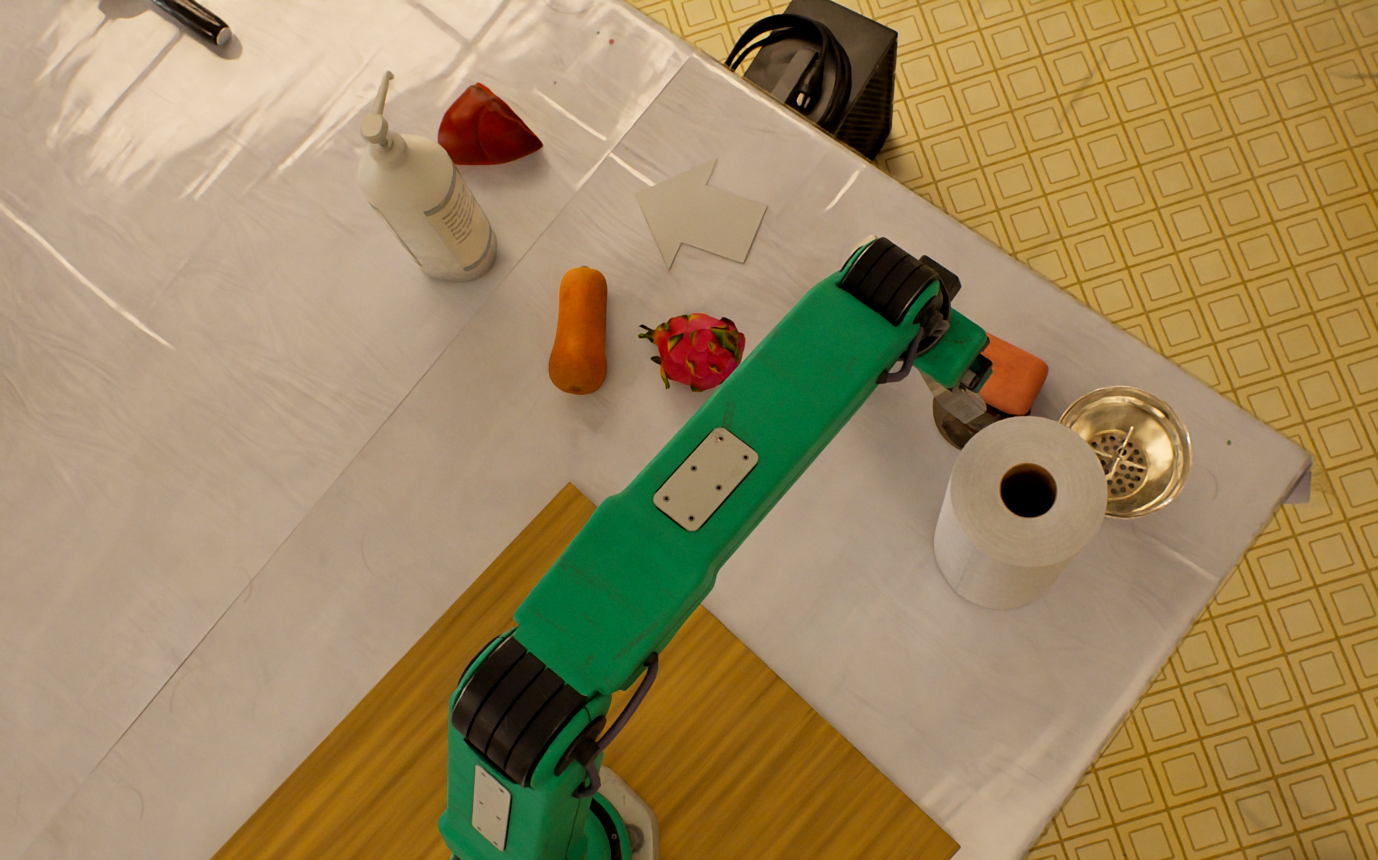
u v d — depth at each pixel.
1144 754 1.991
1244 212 2.175
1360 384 2.088
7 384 1.514
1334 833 1.937
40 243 1.554
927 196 2.241
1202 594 1.317
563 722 0.769
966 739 1.308
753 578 1.369
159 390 1.492
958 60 2.295
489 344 1.463
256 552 1.433
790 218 1.460
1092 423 1.327
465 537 1.413
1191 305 2.147
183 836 1.369
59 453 1.487
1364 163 2.173
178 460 1.469
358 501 1.435
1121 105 2.243
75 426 1.493
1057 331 1.397
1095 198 2.208
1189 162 2.206
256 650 1.408
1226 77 2.234
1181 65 2.248
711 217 1.468
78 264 1.542
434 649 1.374
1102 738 1.295
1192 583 1.321
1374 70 2.209
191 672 1.409
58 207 1.563
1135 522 1.341
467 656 1.368
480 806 0.902
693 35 2.362
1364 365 2.094
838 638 1.345
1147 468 1.323
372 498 1.434
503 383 1.450
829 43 1.997
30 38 1.624
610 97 1.519
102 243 1.545
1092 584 1.331
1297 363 2.106
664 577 0.790
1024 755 1.299
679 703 1.333
